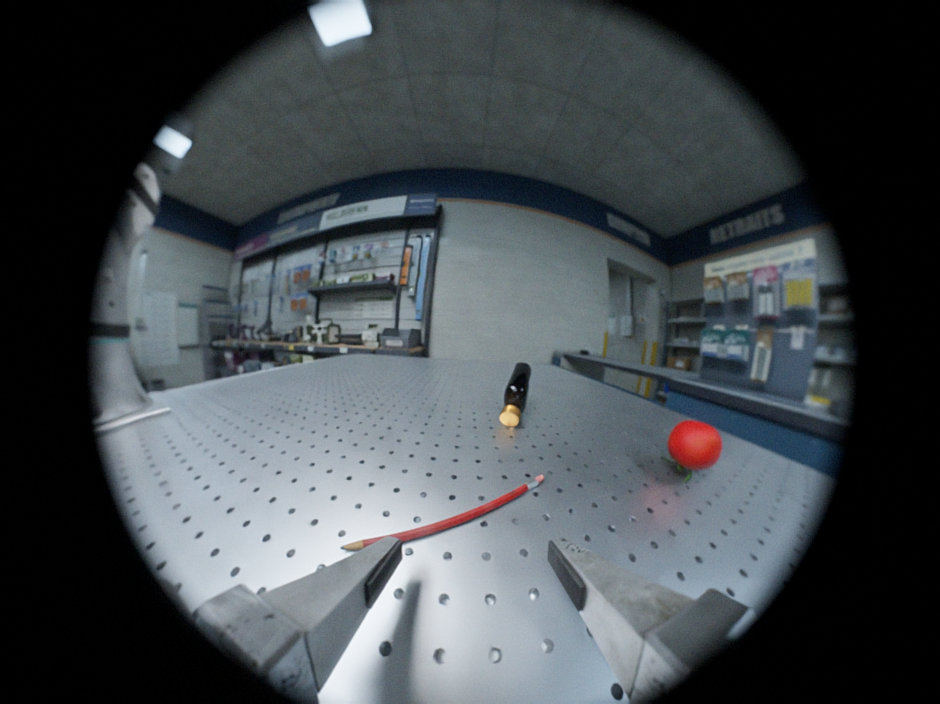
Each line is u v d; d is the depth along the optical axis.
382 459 0.148
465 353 1.474
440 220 1.284
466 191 1.250
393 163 1.044
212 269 0.808
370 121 0.555
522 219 1.320
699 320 0.973
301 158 0.637
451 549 0.070
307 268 1.106
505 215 1.309
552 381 0.553
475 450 0.186
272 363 1.020
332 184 1.096
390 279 1.193
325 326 1.051
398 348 1.062
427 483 0.128
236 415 0.121
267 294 1.208
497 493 0.121
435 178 1.205
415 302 1.358
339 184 1.116
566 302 1.452
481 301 1.420
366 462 0.138
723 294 0.265
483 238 1.339
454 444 0.195
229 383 0.195
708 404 0.262
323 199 1.130
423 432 0.217
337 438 0.162
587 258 1.396
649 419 0.230
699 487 0.067
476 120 0.661
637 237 1.366
